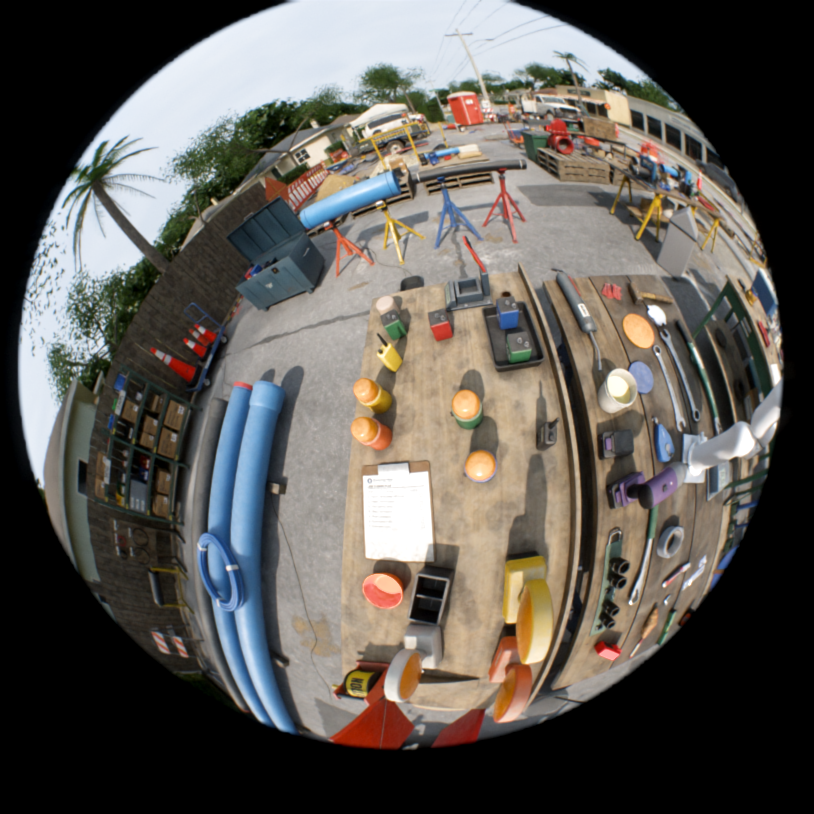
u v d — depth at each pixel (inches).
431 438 27.25
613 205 68.57
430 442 27.06
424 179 72.76
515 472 21.92
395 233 98.28
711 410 11.96
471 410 21.84
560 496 18.65
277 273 103.99
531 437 22.99
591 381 24.62
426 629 14.64
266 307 128.50
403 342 35.54
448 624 14.93
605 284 29.12
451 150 116.39
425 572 17.63
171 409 92.26
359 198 78.63
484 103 238.42
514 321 28.47
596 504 17.99
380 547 22.40
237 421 76.03
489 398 26.97
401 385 32.16
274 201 88.34
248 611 35.53
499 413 25.68
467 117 280.31
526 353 24.42
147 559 41.46
